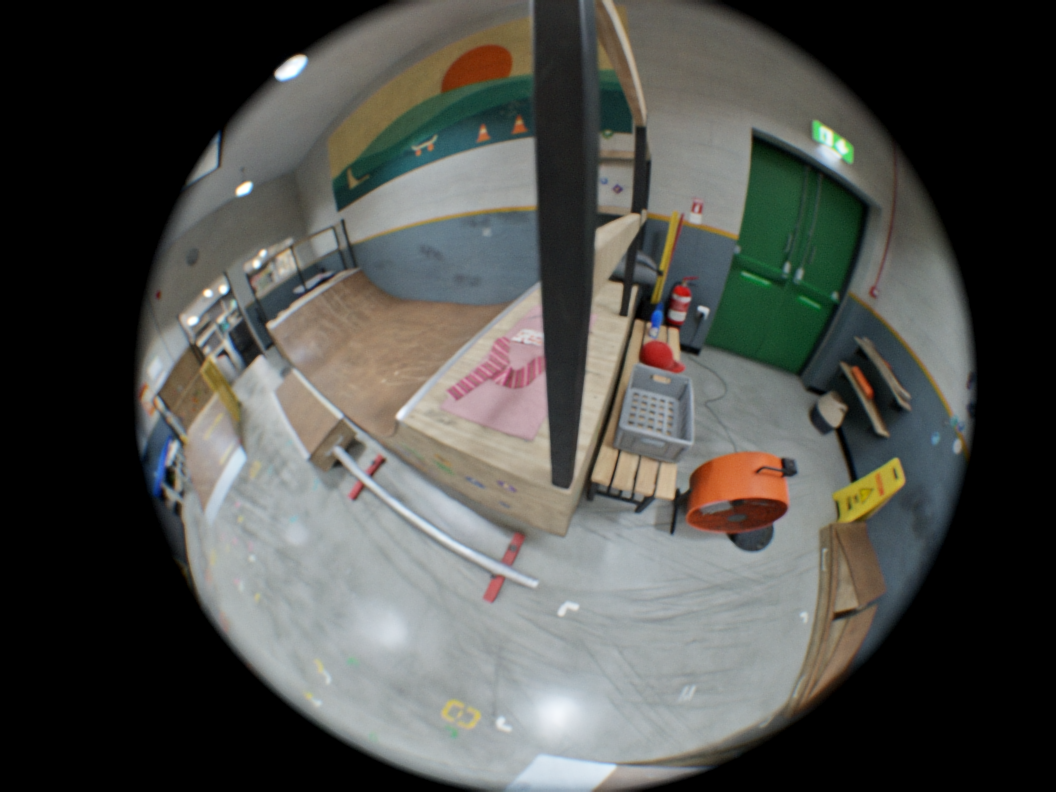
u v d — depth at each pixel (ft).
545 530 3.345
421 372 5.449
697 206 3.985
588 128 0.347
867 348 2.598
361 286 9.271
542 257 0.634
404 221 6.824
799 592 1.636
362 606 1.956
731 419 4.872
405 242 7.521
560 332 0.796
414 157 4.821
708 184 3.493
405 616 2.069
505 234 6.281
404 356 6.334
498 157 4.569
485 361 2.857
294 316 6.465
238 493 2.345
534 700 1.226
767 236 4.041
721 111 1.949
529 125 3.714
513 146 4.255
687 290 5.180
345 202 6.608
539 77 0.247
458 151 4.567
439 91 2.876
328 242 8.853
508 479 2.048
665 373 3.208
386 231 7.359
